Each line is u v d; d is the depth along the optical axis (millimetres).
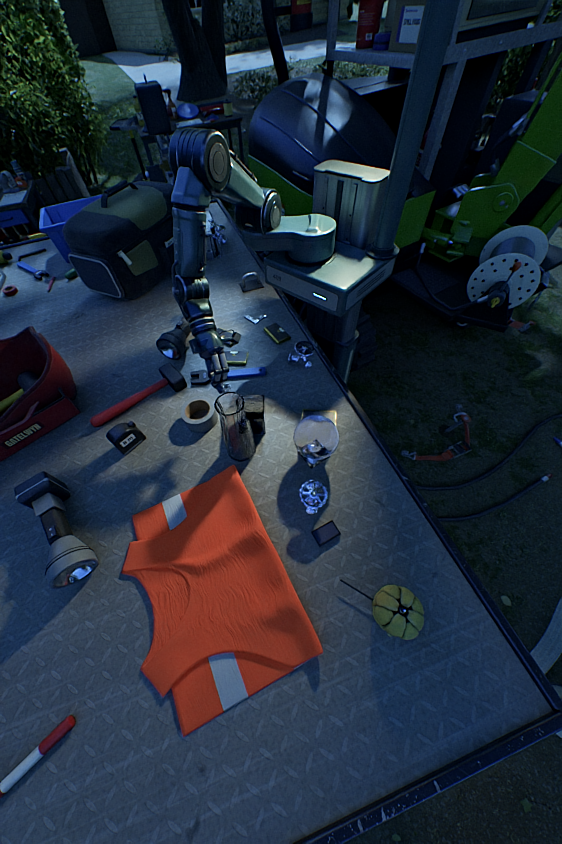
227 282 1288
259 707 525
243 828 451
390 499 713
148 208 1143
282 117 1662
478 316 1687
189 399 871
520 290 1534
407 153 629
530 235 1593
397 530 673
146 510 739
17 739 525
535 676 513
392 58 1449
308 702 524
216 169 553
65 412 885
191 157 530
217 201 1761
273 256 847
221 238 1453
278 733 505
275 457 798
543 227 1658
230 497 727
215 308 1190
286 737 502
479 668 533
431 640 560
